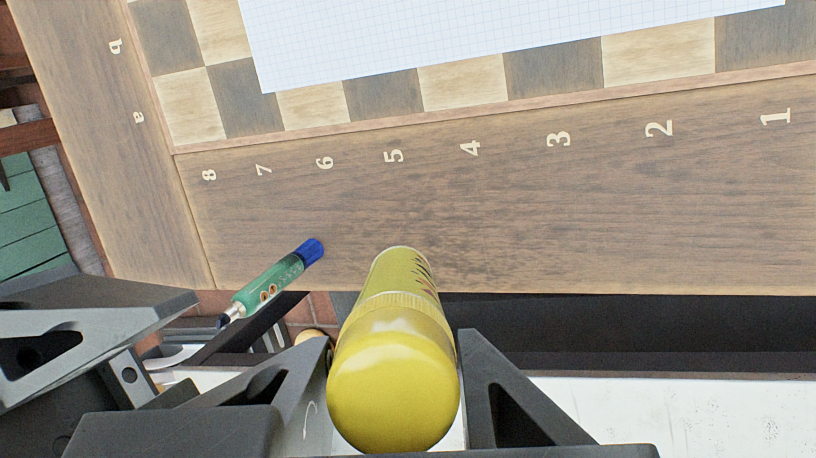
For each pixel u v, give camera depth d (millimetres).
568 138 311
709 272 309
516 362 636
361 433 105
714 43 269
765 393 509
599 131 303
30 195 1500
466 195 347
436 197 356
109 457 81
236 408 87
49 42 431
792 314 770
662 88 284
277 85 369
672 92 284
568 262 338
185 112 407
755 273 300
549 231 335
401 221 372
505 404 119
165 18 383
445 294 1012
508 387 116
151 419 86
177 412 87
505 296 945
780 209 284
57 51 432
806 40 255
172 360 1489
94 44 415
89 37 414
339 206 386
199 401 103
